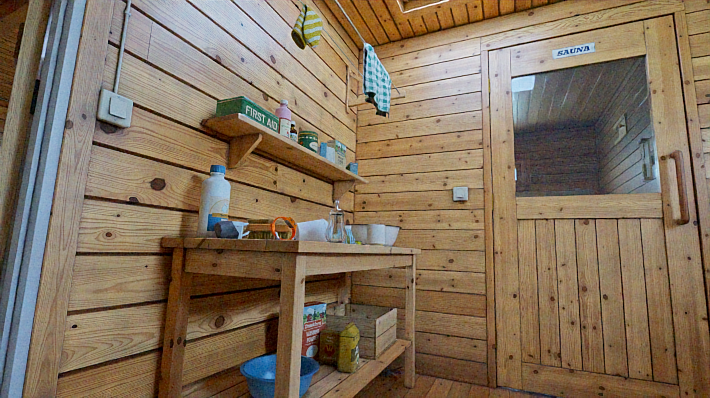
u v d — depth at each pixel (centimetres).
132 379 90.1
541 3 189.6
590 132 359.2
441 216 198.1
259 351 136.2
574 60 180.0
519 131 384.4
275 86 151.0
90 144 81.7
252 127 114.0
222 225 94.5
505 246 181.5
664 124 159.4
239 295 127.1
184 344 97.6
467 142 197.9
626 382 151.7
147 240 95.3
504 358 174.0
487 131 193.3
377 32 220.3
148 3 97.4
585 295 163.8
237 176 128.1
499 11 198.3
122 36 89.9
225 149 123.0
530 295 173.8
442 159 202.8
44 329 72.3
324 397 103.4
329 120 196.6
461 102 202.8
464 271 188.3
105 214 85.4
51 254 73.9
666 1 166.6
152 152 97.4
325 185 190.0
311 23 130.8
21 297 70.2
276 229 94.1
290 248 78.7
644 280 155.0
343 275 195.4
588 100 302.3
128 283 90.1
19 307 69.9
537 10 191.6
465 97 202.2
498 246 183.0
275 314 146.2
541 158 376.0
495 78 196.6
